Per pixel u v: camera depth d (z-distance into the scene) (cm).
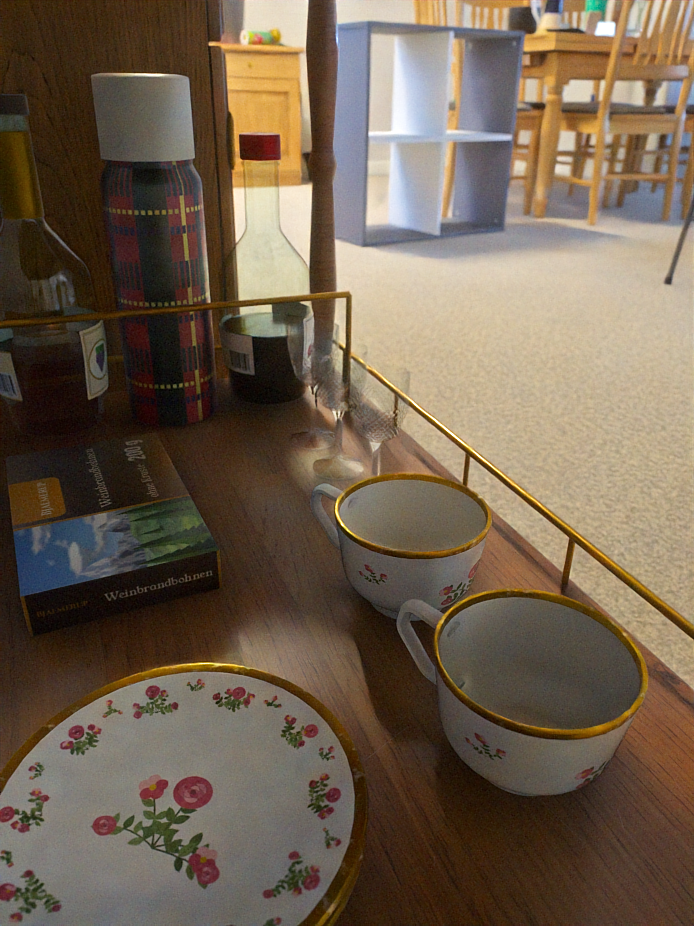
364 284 224.4
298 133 430.4
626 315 197.4
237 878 26.0
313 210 69.4
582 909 26.9
